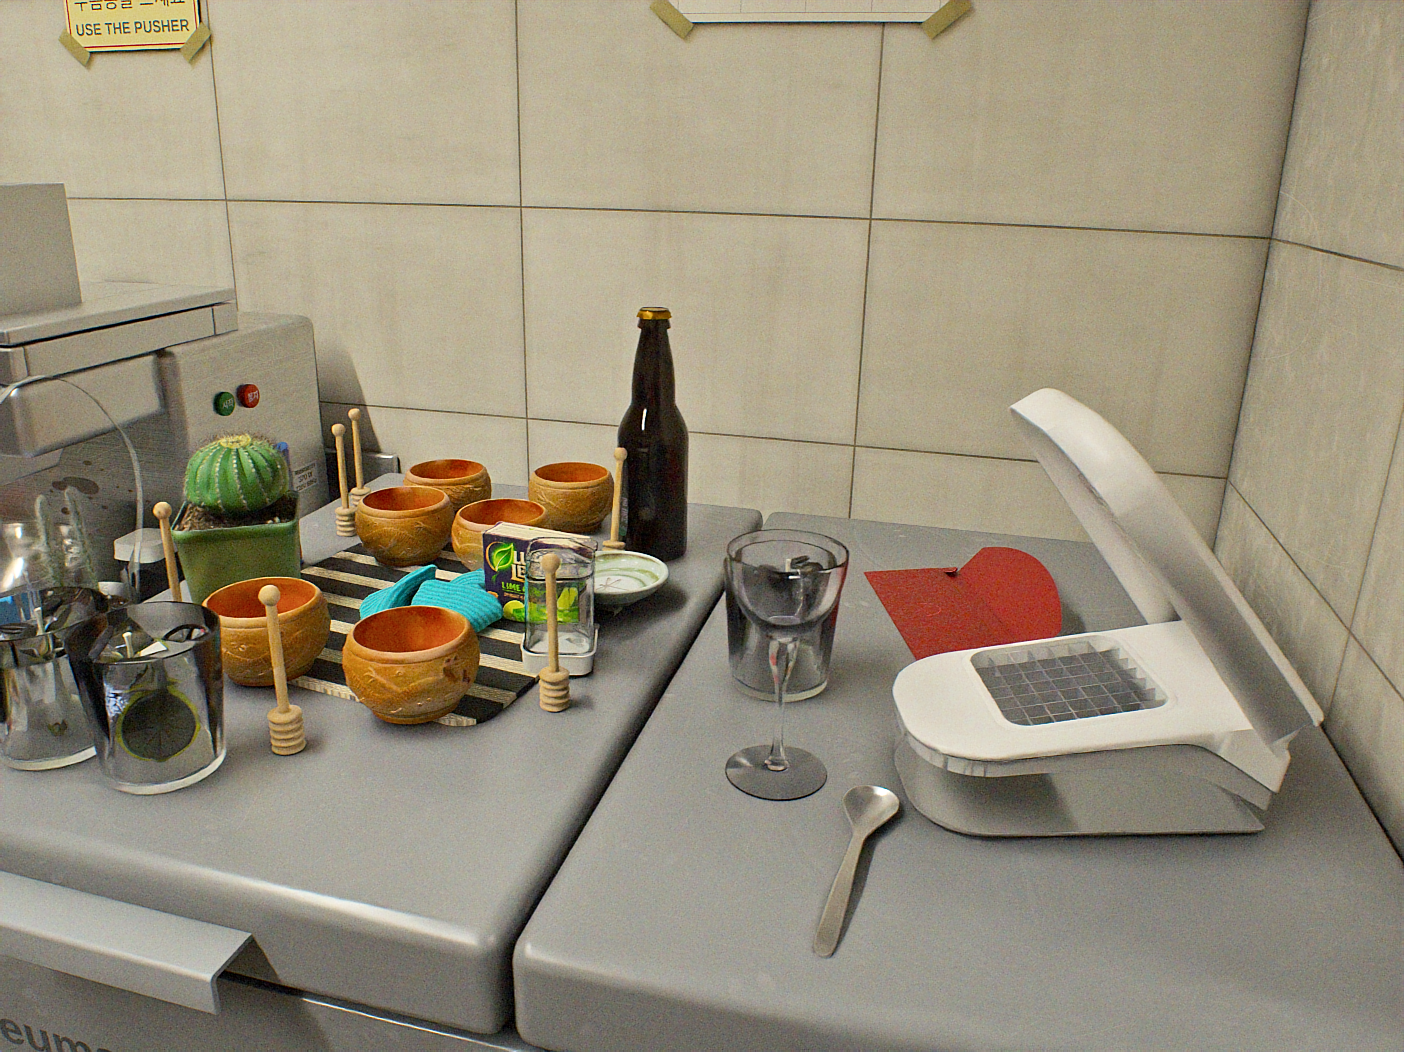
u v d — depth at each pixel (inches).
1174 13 38.27
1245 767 21.91
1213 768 22.02
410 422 51.74
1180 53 38.64
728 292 45.81
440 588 31.99
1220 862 21.93
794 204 43.94
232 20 47.44
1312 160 35.55
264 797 23.48
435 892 20.60
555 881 21.16
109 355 37.67
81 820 22.38
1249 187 39.48
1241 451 41.32
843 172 43.05
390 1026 20.96
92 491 43.04
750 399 47.09
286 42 47.14
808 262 44.56
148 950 20.23
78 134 51.31
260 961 21.03
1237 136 39.04
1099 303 42.18
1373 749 26.25
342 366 51.70
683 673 29.85
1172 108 39.30
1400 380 26.88
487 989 19.75
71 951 20.44
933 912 20.37
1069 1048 17.21
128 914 21.19
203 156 49.98
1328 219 33.47
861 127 42.32
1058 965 19.00
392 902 20.27
